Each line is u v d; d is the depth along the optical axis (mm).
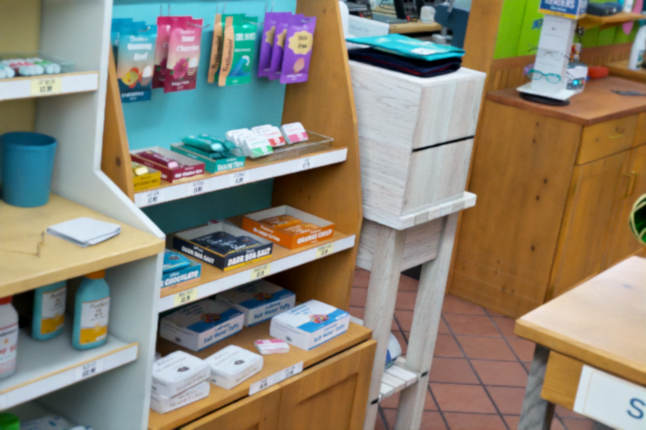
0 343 1966
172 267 2378
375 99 2807
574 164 4089
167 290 2369
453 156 2971
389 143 2805
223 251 2542
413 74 2807
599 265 4608
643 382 1029
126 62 2256
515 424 3497
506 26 4226
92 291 2120
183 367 2393
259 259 2611
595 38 4976
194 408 2379
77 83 2082
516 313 4335
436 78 2807
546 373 1095
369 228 2941
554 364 1087
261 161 2640
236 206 2903
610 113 4179
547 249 4204
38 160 2129
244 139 2634
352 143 2823
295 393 2645
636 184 4699
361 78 2821
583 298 1180
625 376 1039
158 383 2333
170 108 2584
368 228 2943
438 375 3764
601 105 4312
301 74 2774
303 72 2778
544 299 4252
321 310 2860
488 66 4205
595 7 4562
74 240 2014
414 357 3253
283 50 2729
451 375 3778
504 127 4223
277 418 2617
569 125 4060
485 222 4347
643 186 4784
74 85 2078
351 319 3347
